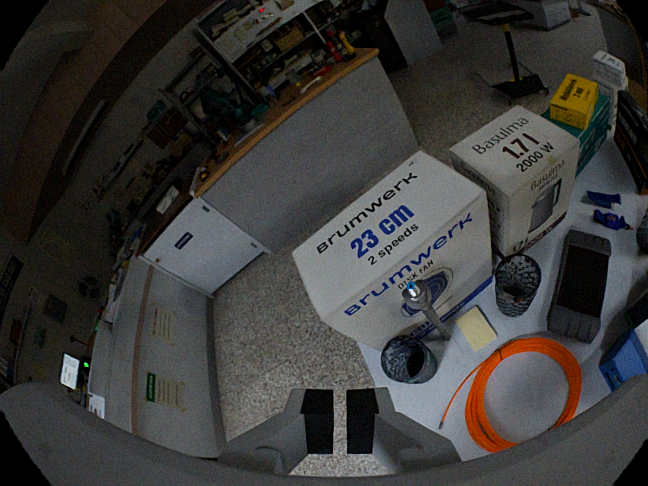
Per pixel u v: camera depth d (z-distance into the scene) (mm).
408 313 409
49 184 1910
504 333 430
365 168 1992
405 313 405
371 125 1764
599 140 423
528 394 340
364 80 1527
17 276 1568
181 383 1497
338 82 1490
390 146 1928
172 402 1325
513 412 338
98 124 2572
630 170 354
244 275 2335
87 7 759
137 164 3382
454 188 321
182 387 1481
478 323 463
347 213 408
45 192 1889
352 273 341
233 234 2044
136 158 3316
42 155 1485
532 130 361
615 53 780
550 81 1522
